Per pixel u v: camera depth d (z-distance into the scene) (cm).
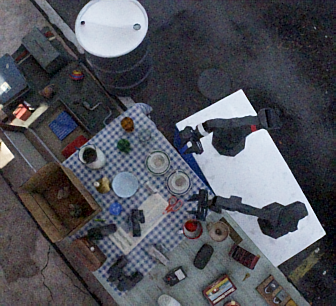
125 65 194.9
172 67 256.1
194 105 250.7
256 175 174.6
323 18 267.8
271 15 266.8
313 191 240.1
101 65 194.5
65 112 245.0
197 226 155.4
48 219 144.1
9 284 223.8
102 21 184.4
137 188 163.1
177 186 162.5
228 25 264.0
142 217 155.1
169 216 160.9
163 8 266.0
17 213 233.5
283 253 167.3
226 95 252.6
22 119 240.0
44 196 161.2
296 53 260.7
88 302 223.0
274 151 177.2
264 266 157.1
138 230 154.9
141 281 154.9
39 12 264.3
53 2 266.1
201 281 155.4
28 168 194.7
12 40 259.2
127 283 150.1
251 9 267.5
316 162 244.2
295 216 127.7
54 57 237.8
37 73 253.3
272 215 129.8
